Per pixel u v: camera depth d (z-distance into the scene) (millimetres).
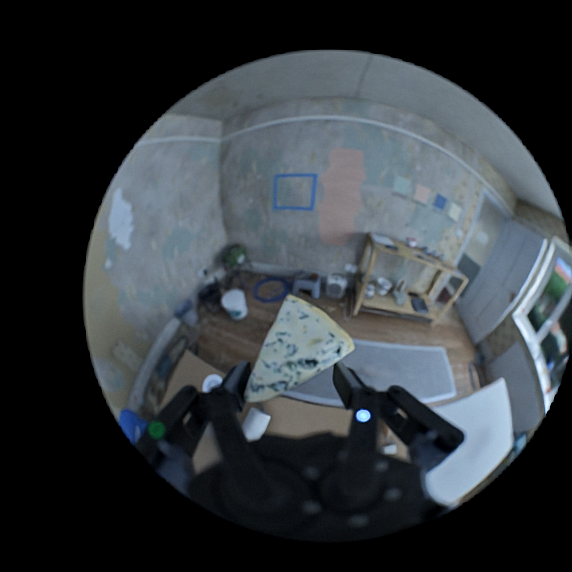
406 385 1005
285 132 738
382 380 1050
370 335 1427
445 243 1309
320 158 970
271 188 1217
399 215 1258
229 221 1503
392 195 1130
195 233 1092
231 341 1131
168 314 875
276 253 1799
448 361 1183
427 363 1178
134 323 378
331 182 1145
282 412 297
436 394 898
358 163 965
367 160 927
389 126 577
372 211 1294
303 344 91
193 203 874
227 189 1181
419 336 1462
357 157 921
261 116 520
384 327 1527
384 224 1363
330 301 1749
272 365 78
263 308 1519
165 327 814
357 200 1241
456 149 478
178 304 1032
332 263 1799
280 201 1325
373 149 827
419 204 1114
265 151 891
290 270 1937
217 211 1324
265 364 77
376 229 1420
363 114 533
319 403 874
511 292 765
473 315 1518
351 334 1414
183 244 958
